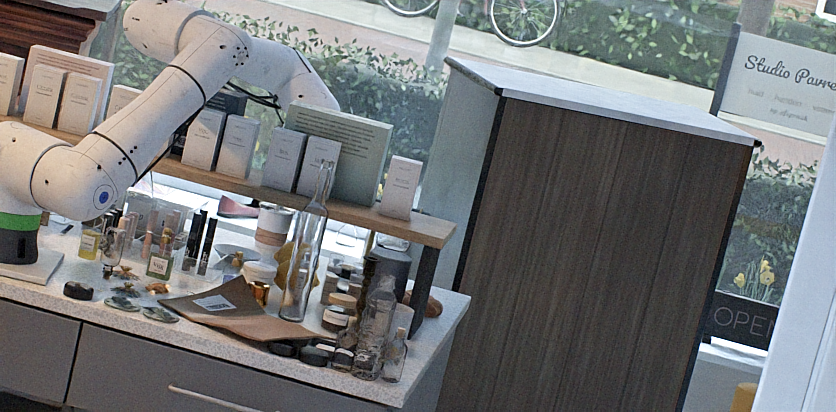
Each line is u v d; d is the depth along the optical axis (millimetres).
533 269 5142
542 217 5116
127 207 4558
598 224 5160
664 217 5204
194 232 4332
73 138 4284
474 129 5136
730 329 6889
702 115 5435
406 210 4268
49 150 3956
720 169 5214
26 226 4037
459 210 5137
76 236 4434
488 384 5183
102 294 4029
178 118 4033
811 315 2138
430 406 4649
